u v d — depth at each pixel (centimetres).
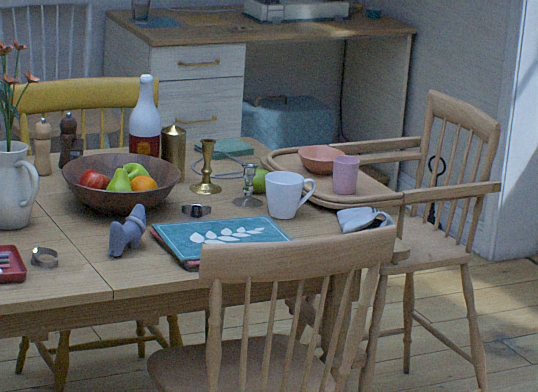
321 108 565.4
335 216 332.3
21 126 374.1
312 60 584.6
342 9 539.7
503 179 499.6
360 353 352.2
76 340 425.1
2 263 289.5
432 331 391.9
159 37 493.3
